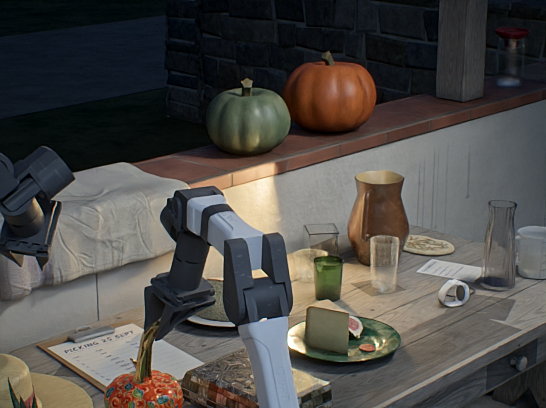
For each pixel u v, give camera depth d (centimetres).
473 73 360.0
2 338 246.1
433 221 352.5
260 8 712.5
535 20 583.2
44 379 229.6
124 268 266.8
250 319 173.0
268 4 708.2
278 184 298.9
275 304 175.4
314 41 688.1
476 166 363.4
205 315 256.8
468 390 246.6
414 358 240.3
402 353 242.7
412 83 643.6
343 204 319.6
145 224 263.3
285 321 175.4
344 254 301.6
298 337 245.7
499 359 253.3
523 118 377.6
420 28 631.9
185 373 219.2
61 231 247.9
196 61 761.9
